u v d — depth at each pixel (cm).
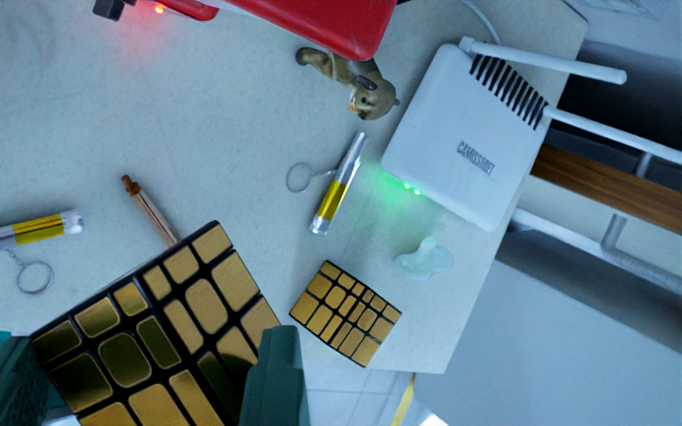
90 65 44.3
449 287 73.5
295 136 55.8
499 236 75.8
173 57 47.6
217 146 51.9
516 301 185.8
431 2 59.6
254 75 51.8
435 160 61.6
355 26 29.0
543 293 178.9
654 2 49.8
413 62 60.6
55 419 51.6
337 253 62.5
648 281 193.3
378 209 63.7
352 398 205.2
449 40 62.2
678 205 72.7
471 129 63.1
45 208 45.6
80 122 45.2
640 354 158.2
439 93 59.4
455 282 73.8
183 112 49.4
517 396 186.9
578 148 189.6
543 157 85.8
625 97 106.8
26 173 44.1
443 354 76.8
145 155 48.7
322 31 28.2
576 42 73.3
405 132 59.7
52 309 48.1
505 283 188.3
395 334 70.8
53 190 45.5
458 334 77.2
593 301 172.5
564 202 103.8
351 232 62.7
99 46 44.3
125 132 47.3
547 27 69.6
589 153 187.0
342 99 57.3
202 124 50.6
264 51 51.6
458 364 203.1
